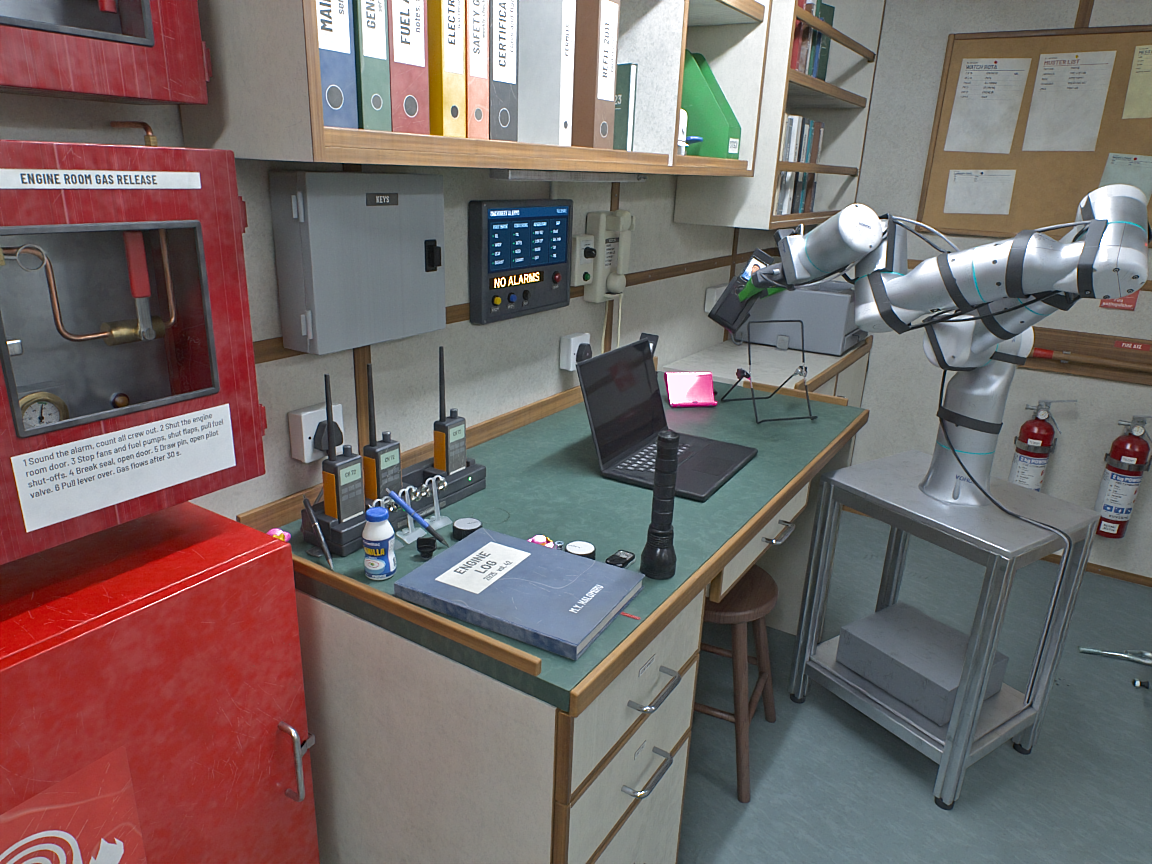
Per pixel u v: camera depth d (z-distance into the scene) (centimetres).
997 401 169.9
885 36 280.5
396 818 121.3
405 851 122.3
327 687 122.2
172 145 105.7
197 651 96.9
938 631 201.5
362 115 102.5
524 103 142.4
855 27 280.6
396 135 105.7
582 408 204.5
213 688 100.0
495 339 175.1
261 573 102.7
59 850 87.0
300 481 136.4
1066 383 278.2
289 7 89.8
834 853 164.6
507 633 104.1
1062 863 164.5
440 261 138.3
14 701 79.6
